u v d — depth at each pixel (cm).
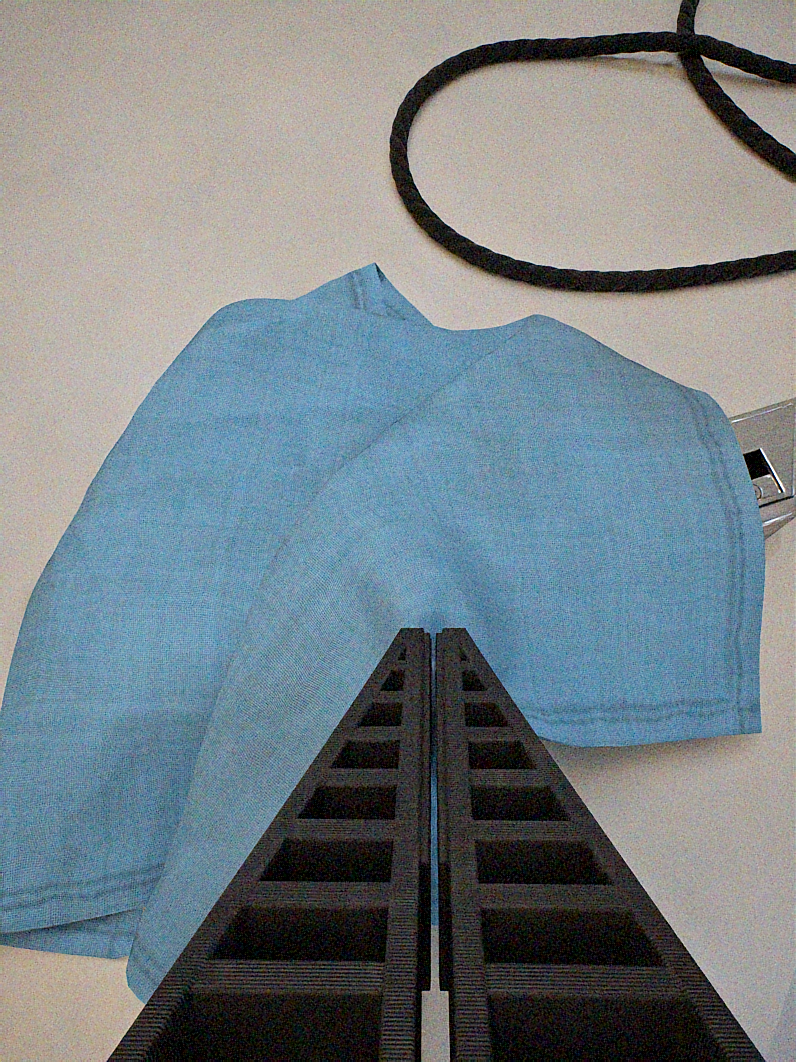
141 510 17.1
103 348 21.3
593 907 7.5
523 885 7.8
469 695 11.2
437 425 17.4
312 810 9.1
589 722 16.1
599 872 8.0
